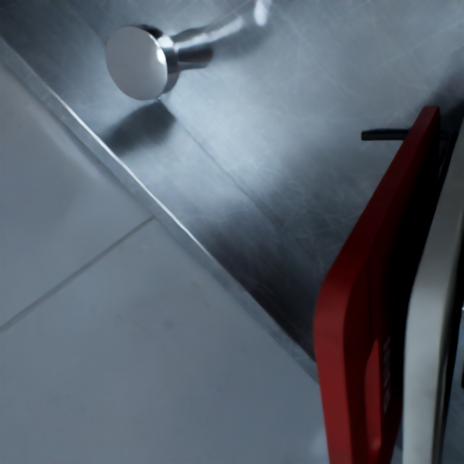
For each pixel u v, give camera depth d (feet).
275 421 1.258
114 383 1.030
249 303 1.335
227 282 1.327
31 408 0.903
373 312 0.609
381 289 0.644
